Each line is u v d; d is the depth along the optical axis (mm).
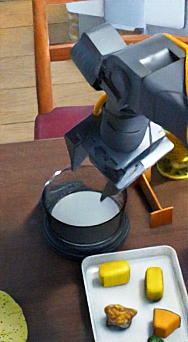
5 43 2952
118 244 1307
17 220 1368
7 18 3058
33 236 1341
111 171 1144
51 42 2944
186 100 953
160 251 1288
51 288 1264
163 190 1400
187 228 1337
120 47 1081
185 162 1431
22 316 1225
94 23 2727
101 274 1240
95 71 1085
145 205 1378
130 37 1930
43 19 1876
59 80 2794
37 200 1398
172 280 1259
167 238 1325
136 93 999
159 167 1432
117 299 1239
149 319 1209
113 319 1183
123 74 1001
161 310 1187
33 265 1298
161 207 1373
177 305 1224
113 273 1239
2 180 1435
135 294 1244
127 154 1146
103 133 1140
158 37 1028
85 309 1232
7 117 2675
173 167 1429
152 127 1167
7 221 1367
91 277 1272
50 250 1319
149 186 1363
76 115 1958
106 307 1190
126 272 1242
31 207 1387
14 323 1217
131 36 1932
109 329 1200
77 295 1252
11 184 1427
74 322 1216
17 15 3068
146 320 1208
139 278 1266
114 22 2548
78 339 1193
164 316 1178
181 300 1226
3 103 2724
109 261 1285
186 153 1379
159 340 1138
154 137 1160
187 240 1319
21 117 2672
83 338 1194
